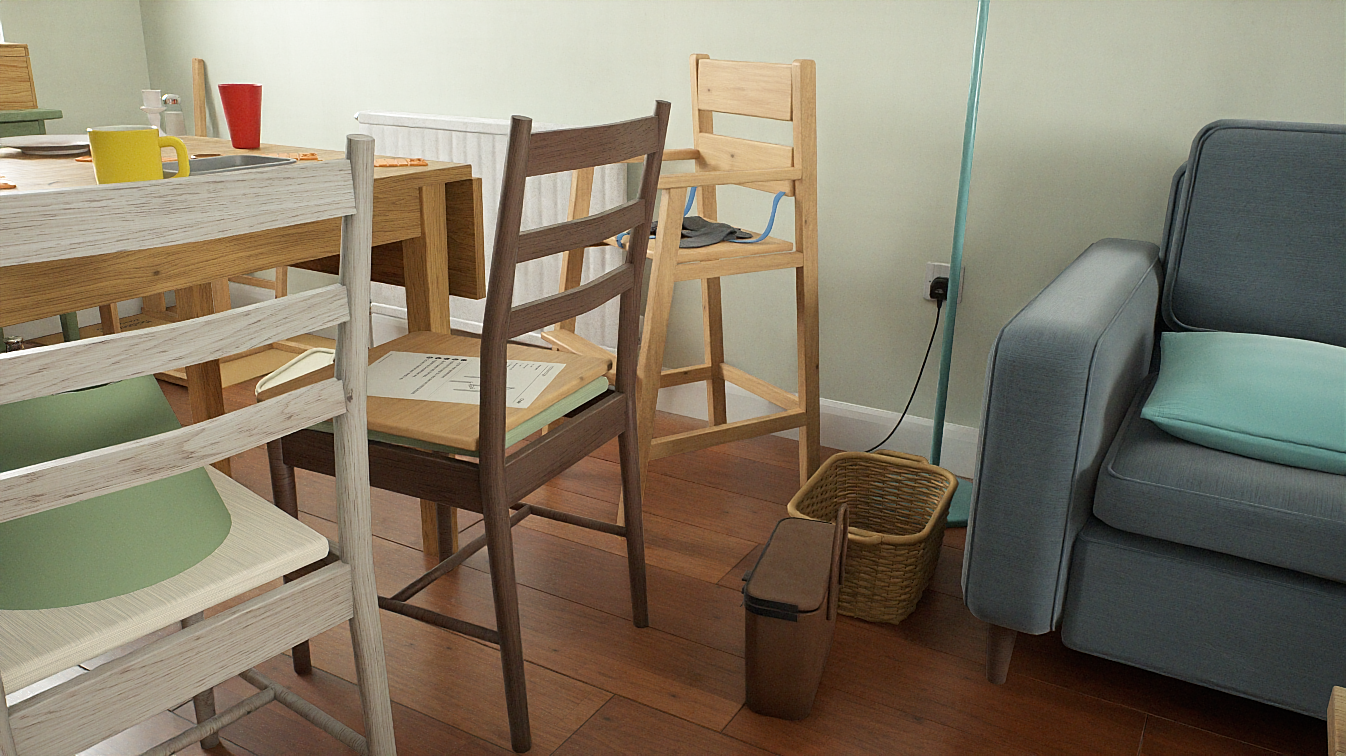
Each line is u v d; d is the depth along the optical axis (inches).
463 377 63.37
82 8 131.26
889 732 61.22
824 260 98.82
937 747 60.02
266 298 139.39
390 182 66.06
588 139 52.75
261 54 128.76
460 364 65.78
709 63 90.39
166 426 42.75
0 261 29.64
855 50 92.16
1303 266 70.39
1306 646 54.53
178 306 87.99
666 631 71.03
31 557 39.03
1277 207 70.65
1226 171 72.18
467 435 54.55
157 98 79.10
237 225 34.72
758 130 98.70
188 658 39.48
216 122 136.07
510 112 112.39
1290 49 76.32
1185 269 74.35
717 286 99.73
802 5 93.47
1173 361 63.88
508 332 52.56
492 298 50.87
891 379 98.59
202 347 35.34
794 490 93.25
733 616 73.01
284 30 125.77
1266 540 53.12
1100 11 81.81
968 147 81.82
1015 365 57.50
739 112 87.82
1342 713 36.74
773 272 101.80
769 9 95.09
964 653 69.20
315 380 62.41
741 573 78.78
